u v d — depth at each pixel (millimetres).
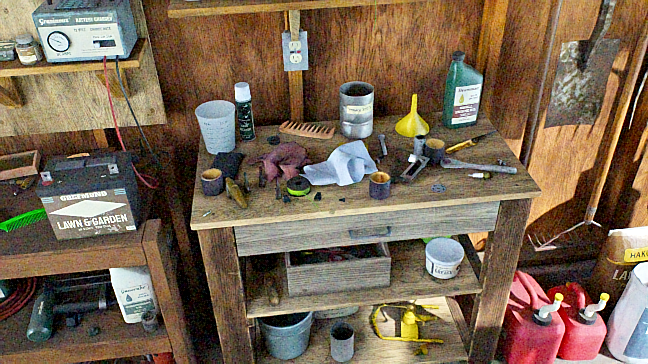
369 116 1624
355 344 1872
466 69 1577
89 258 1337
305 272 1569
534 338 1824
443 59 1773
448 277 1665
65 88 1574
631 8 1748
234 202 1413
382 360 1817
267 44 1674
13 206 1457
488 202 1435
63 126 1641
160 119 1665
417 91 1829
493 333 1763
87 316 1587
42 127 1635
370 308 1999
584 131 2005
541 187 2136
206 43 1650
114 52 1373
